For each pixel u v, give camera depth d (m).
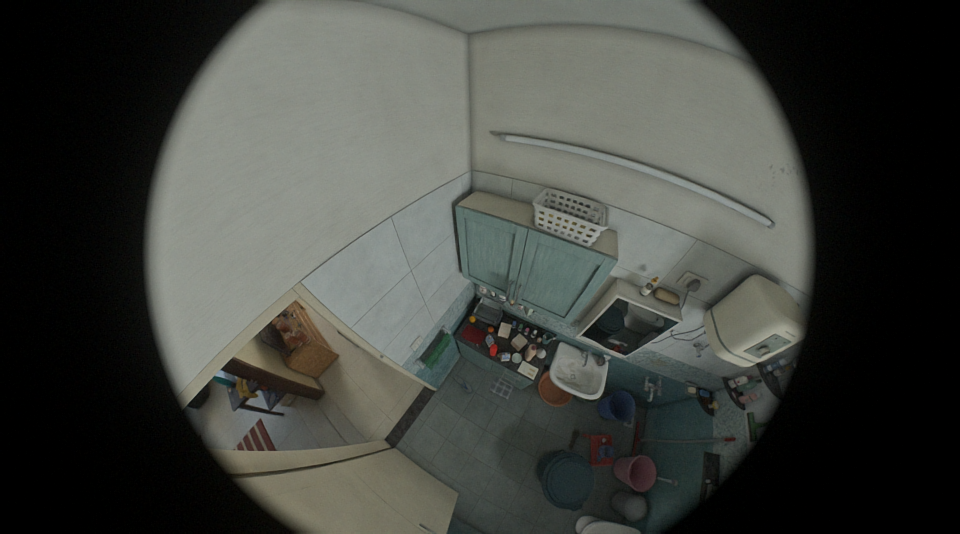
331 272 0.490
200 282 0.192
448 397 1.819
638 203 0.630
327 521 0.297
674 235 0.600
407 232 0.733
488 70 0.603
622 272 0.847
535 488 1.119
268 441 1.099
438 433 1.533
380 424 1.542
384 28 0.312
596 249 0.659
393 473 0.935
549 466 1.036
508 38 0.488
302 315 2.177
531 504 1.010
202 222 0.181
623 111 0.476
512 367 1.384
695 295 0.658
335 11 0.206
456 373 2.025
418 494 0.832
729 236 0.454
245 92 0.169
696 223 0.523
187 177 0.138
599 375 1.297
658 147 0.477
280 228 0.331
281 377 1.201
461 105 0.703
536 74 0.539
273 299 0.350
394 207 0.634
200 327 0.193
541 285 0.929
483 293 1.550
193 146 0.131
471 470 1.273
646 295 0.783
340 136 0.379
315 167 0.358
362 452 0.985
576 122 0.585
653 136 0.467
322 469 0.555
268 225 0.304
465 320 1.707
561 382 1.372
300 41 0.196
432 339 1.297
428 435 1.511
